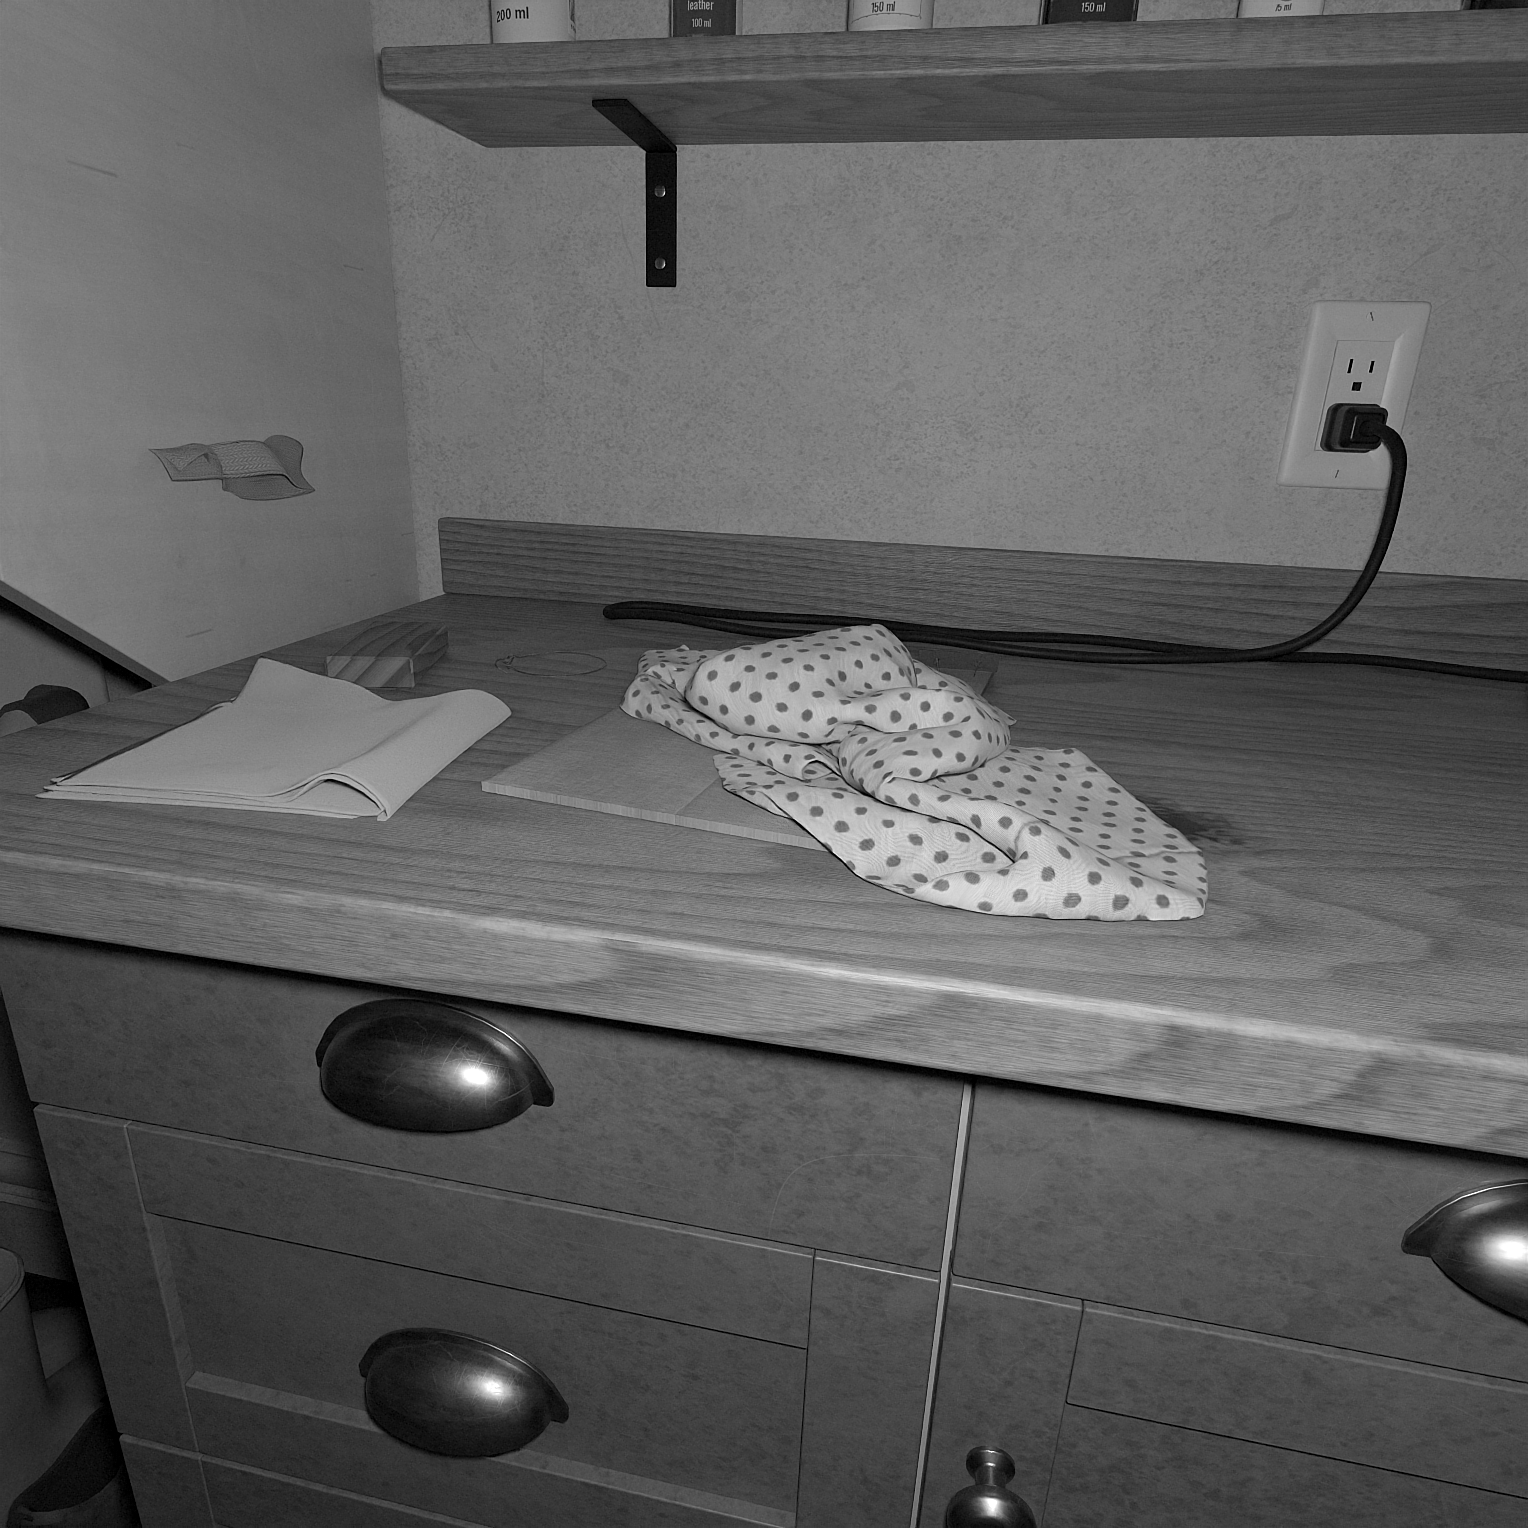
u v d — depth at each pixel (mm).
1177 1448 387
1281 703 553
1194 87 513
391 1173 416
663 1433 443
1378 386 622
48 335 462
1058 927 296
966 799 319
